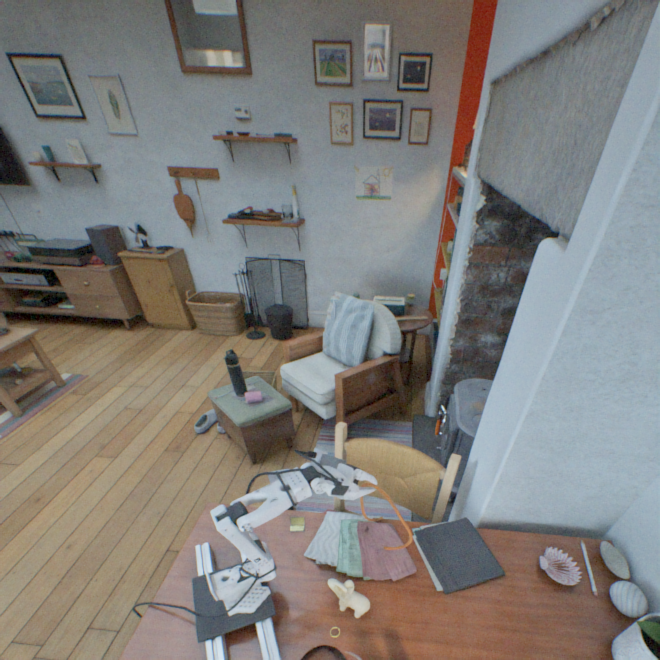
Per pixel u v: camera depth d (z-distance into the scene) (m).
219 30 2.307
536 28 0.856
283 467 2.126
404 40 2.271
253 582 0.672
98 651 1.358
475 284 1.865
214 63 2.417
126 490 1.958
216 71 2.433
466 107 2.455
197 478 2.040
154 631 0.705
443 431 1.940
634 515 0.850
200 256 3.303
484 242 1.725
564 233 0.656
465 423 1.567
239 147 2.723
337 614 0.740
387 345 2.084
